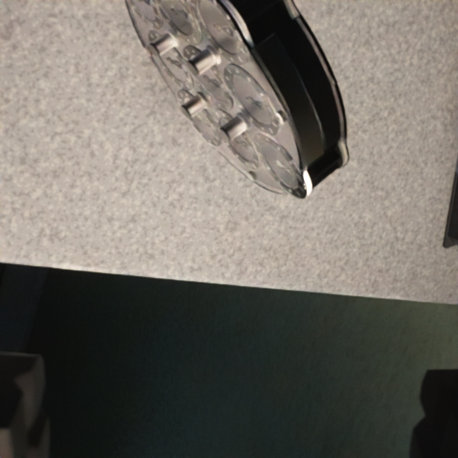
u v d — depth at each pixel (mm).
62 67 317
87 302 1130
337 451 716
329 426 728
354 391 708
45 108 320
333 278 457
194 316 917
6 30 297
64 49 314
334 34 385
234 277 414
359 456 694
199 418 888
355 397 707
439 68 435
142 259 378
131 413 1004
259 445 802
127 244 369
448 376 89
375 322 698
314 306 762
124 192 357
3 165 320
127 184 356
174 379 935
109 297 1080
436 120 451
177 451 915
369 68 407
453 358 627
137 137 349
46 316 1235
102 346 1082
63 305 1191
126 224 365
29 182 329
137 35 329
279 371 791
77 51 317
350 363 716
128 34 326
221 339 872
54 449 1168
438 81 439
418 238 485
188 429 902
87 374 1108
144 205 366
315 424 742
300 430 757
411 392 657
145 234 373
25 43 304
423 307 658
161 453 941
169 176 367
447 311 638
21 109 314
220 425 856
